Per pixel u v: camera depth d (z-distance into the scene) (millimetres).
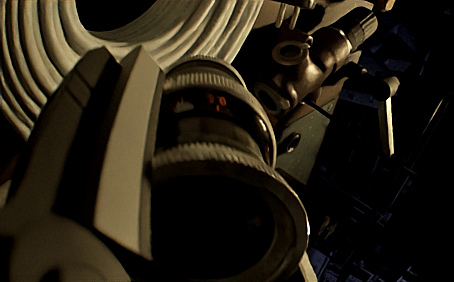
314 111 464
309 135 496
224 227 50
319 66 283
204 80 50
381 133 475
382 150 483
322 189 2695
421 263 455
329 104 502
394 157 486
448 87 2202
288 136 426
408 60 1932
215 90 51
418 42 1798
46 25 56
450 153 491
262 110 59
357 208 3123
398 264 3592
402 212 495
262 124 58
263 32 265
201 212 53
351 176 3317
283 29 272
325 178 3157
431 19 2502
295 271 55
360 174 3396
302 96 277
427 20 2363
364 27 329
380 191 3287
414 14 2208
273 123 375
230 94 53
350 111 2816
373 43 1594
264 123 59
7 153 77
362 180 3328
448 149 493
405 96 2489
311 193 416
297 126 438
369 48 1583
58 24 63
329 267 3249
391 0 370
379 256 486
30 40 51
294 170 518
